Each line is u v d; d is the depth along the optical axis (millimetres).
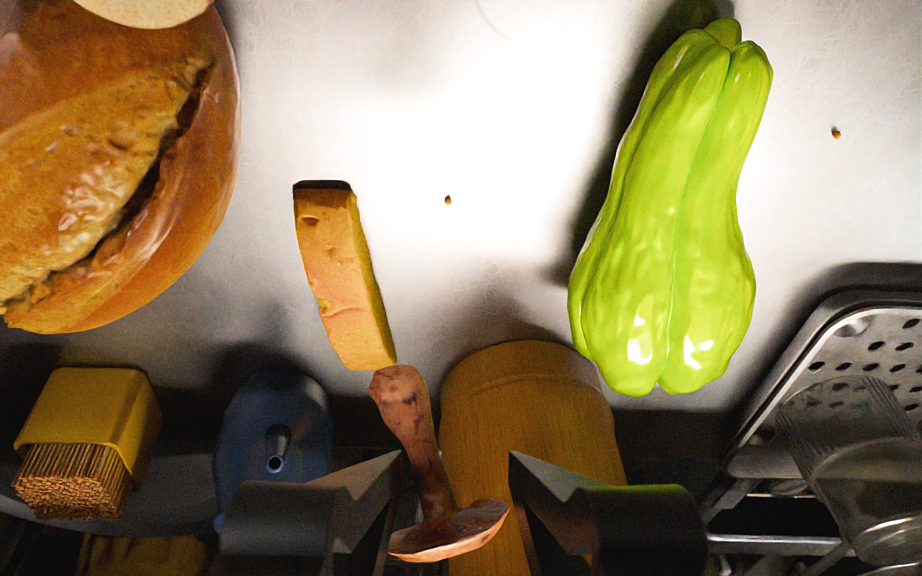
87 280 193
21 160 166
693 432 407
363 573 145
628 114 244
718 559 1345
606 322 253
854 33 224
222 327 321
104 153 172
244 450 305
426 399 171
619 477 295
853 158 261
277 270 295
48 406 318
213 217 211
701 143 215
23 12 160
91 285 196
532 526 157
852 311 305
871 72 235
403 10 213
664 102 209
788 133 252
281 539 107
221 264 291
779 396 342
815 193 274
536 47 224
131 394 329
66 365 338
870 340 335
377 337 293
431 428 173
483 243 288
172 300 306
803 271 307
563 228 283
